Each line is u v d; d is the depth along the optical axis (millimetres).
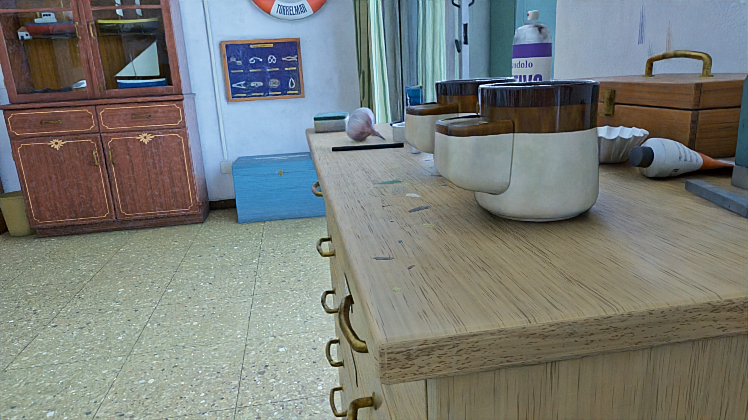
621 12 1038
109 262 2761
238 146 3668
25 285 2503
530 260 315
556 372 261
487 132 365
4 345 1930
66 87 3293
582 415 271
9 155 3441
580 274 291
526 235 360
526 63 804
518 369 257
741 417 289
